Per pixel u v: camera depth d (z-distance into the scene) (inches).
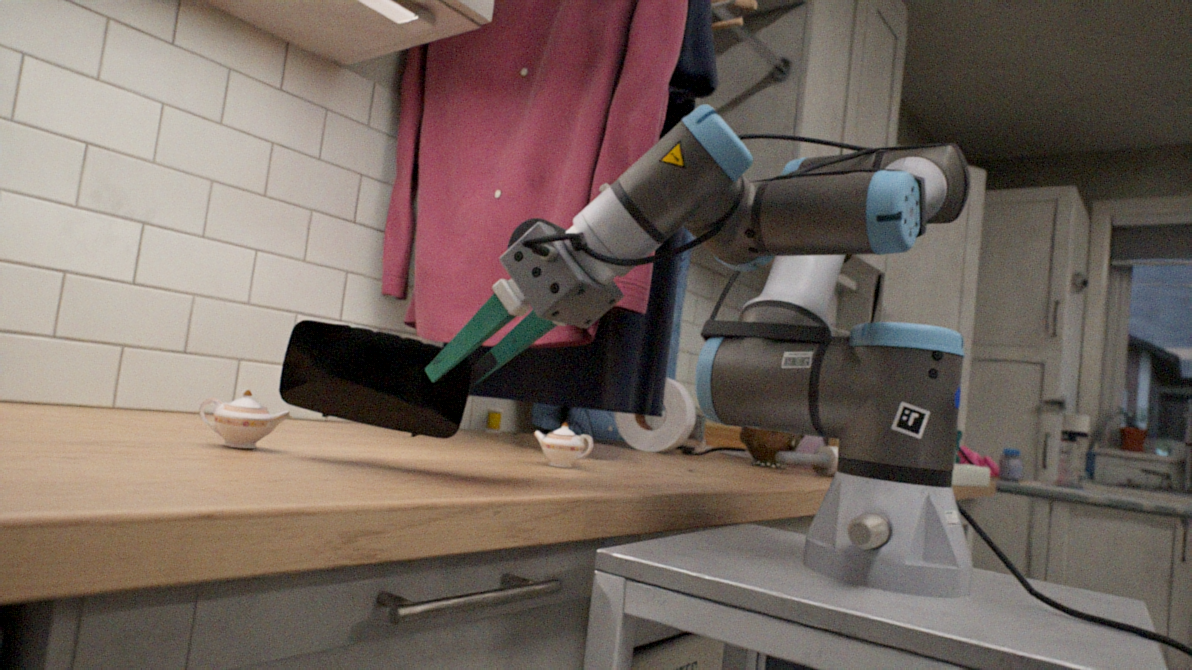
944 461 24.40
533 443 50.85
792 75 71.16
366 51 44.95
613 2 40.87
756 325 28.38
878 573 23.39
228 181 42.48
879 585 23.34
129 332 38.93
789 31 71.93
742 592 21.70
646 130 38.51
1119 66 113.87
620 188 24.27
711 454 64.32
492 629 25.91
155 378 40.00
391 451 33.82
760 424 28.07
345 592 20.96
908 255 111.80
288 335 45.69
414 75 49.39
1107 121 132.70
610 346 42.99
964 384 115.01
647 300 38.92
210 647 18.13
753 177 72.19
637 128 38.77
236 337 43.25
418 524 20.61
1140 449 135.52
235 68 42.48
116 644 16.53
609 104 40.78
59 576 14.12
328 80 46.94
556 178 42.52
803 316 28.29
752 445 55.10
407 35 42.15
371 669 22.13
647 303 42.88
